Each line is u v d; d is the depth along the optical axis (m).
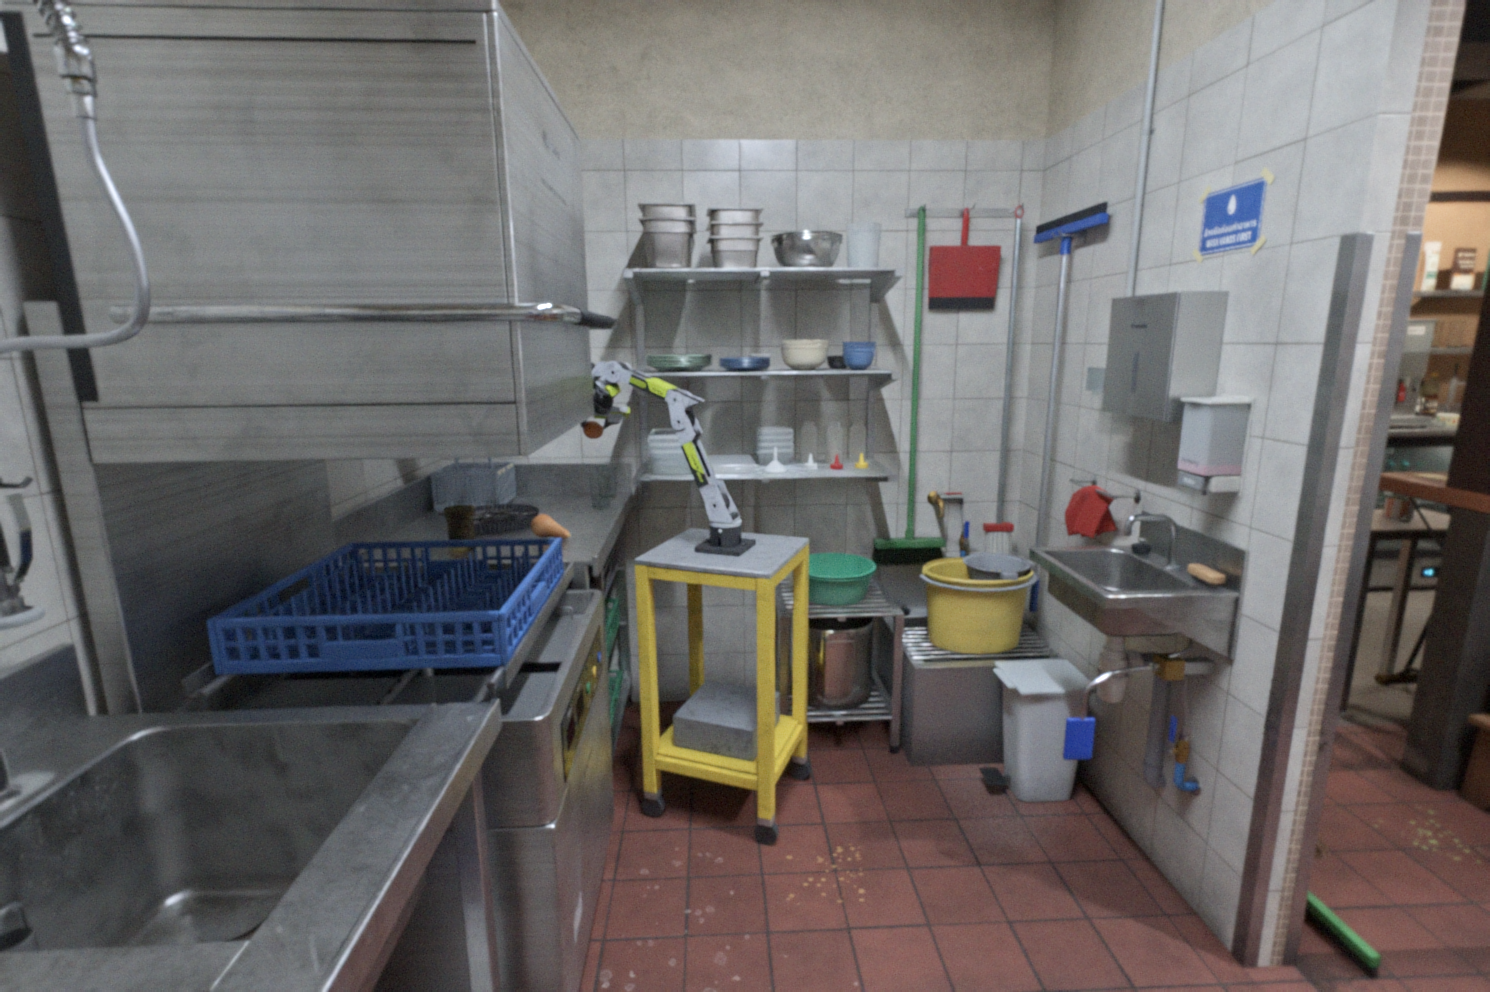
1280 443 1.538
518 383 1.105
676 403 2.074
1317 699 1.544
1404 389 4.044
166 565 1.249
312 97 1.012
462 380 1.100
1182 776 1.814
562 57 2.443
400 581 1.701
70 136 1.008
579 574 1.907
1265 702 1.594
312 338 1.078
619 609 2.814
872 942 1.755
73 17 0.758
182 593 1.285
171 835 1.119
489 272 1.070
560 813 1.311
